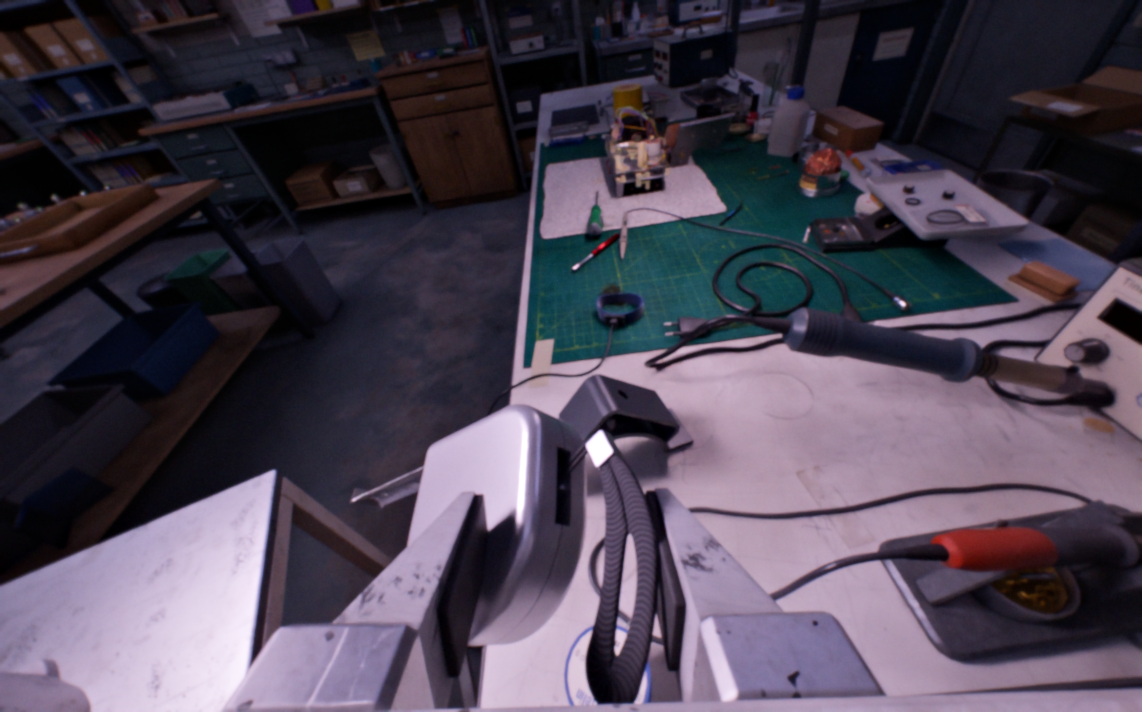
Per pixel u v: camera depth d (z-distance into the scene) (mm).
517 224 2756
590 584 321
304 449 1564
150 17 2619
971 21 2323
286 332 2179
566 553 93
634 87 1035
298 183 3019
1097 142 1493
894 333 343
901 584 283
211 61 2866
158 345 1576
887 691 253
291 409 1737
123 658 348
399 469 1436
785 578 305
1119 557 231
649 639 69
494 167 2912
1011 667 254
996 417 376
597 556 335
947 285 509
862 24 2435
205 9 2589
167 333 1618
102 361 1639
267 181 2885
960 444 362
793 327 353
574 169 975
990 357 339
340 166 3391
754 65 2547
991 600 260
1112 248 1531
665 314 544
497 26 2770
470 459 112
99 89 2785
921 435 373
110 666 345
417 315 2124
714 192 780
